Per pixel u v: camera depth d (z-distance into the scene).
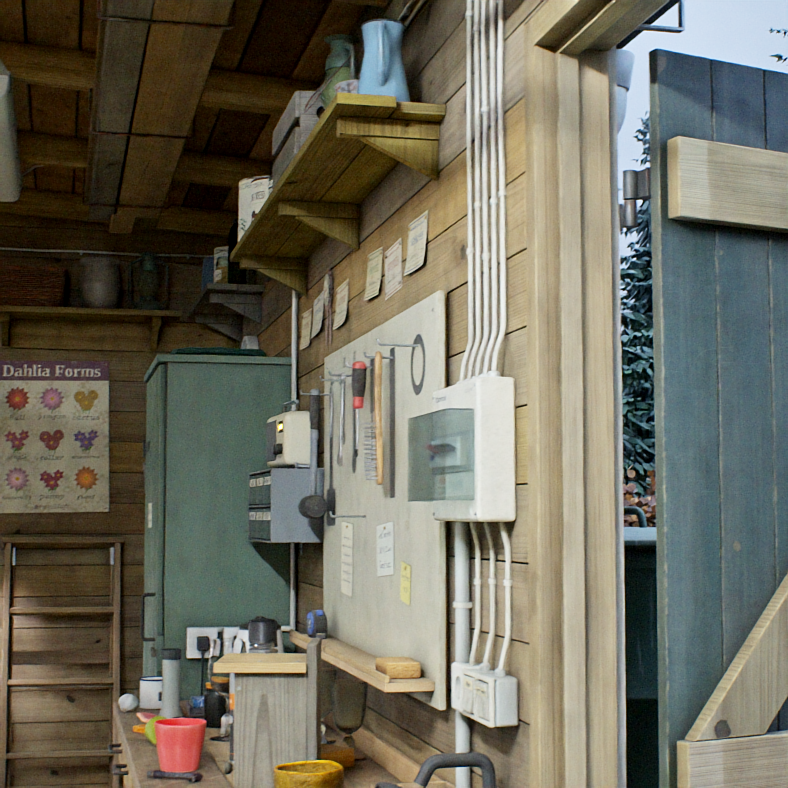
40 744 5.313
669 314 2.085
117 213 4.815
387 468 2.899
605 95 2.137
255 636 3.438
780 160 2.171
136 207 4.690
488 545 2.291
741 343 2.144
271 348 4.709
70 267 5.486
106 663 5.392
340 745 3.203
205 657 4.002
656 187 2.100
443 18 2.632
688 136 2.127
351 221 3.333
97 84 3.588
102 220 5.038
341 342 3.527
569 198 2.097
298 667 2.561
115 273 5.372
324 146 2.814
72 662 5.253
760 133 2.194
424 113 2.585
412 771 2.680
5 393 5.389
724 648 2.085
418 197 2.792
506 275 2.228
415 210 2.814
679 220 2.107
